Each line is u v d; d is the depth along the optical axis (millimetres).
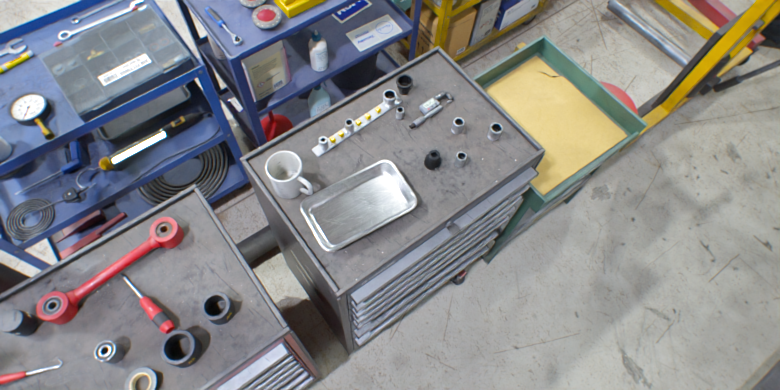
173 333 997
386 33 2104
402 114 1288
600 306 2109
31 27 1593
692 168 2431
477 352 2010
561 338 2044
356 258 1132
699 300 2133
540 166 1686
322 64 1970
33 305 1063
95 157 1807
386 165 1207
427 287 1596
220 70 1994
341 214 1168
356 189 1199
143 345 1032
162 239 1092
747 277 2186
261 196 1289
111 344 993
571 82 1861
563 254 2211
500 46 2753
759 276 2190
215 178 2170
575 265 2189
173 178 2177
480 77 1770
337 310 1258
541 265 2185
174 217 1164
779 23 2791
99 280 1060
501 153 1269
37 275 1081
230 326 1055
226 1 1729
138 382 1000
